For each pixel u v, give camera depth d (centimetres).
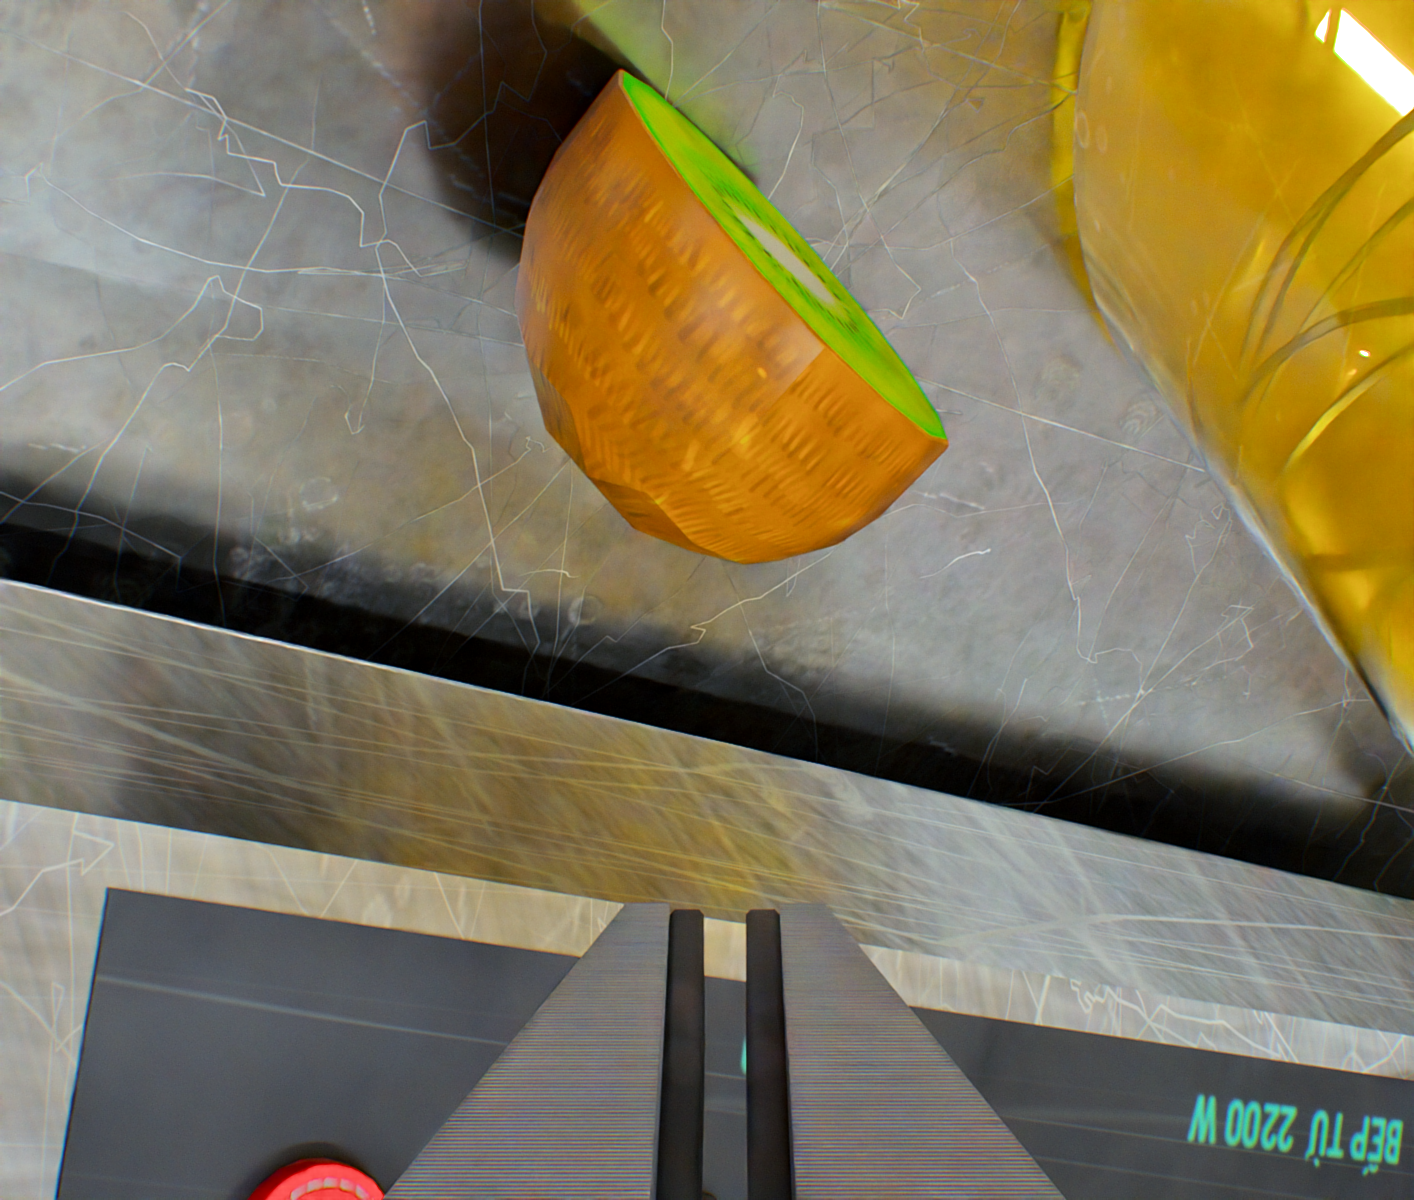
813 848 33.9
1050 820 39.2
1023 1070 34.7
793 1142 10.7
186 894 26.3
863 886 33.9
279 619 31.9
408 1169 10.5
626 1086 11.3
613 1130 10.8
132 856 25.9
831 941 13.1
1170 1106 36.8
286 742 28.6
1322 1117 39.2
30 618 27.6
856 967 12.7
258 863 26.8
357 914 27.6
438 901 28.3
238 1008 26.7
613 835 31.2
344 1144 27.6
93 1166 25.6
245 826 26.9
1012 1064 34.5
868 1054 11.6
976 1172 10.4
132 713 27.3
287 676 29.7
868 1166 10.5
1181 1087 36.9
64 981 25.4
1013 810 38.8
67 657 27.4
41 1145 25.3
